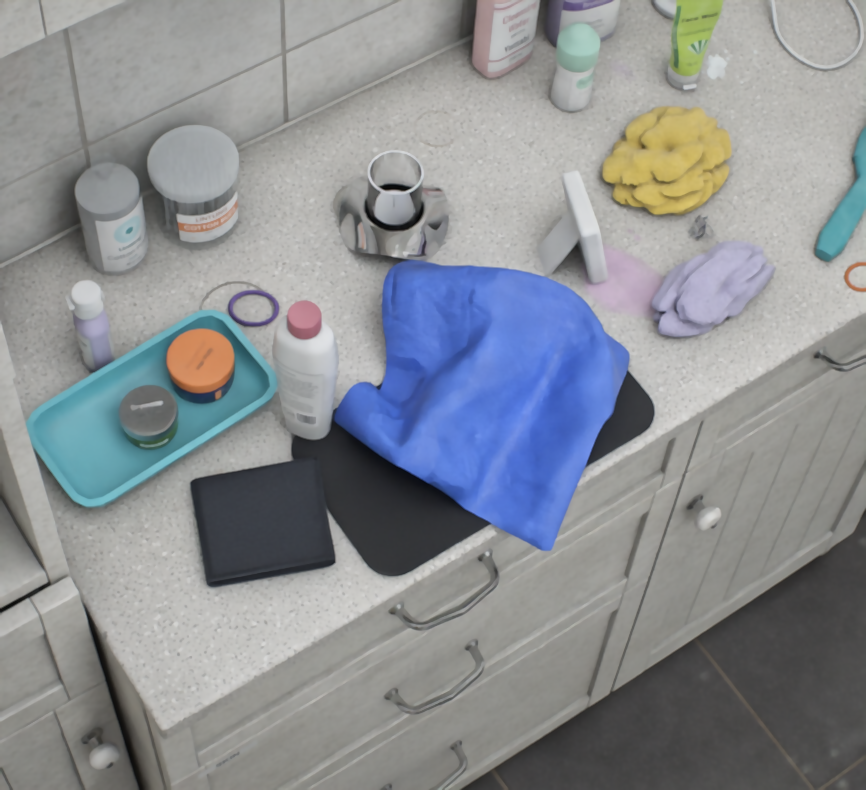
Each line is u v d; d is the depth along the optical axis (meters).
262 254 1.618
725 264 1.578
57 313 1.574
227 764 1.602
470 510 1.483
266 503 1.466
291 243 1.626
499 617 1.762
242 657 1.411
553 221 1.653
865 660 2.361
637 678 2.333
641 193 1.651
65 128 1.512
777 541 2.183
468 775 2.124
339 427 1.521
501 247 1.635
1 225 1.558
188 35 1.517
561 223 1.605
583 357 1.497
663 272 1.629
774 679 2.341
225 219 1.595
